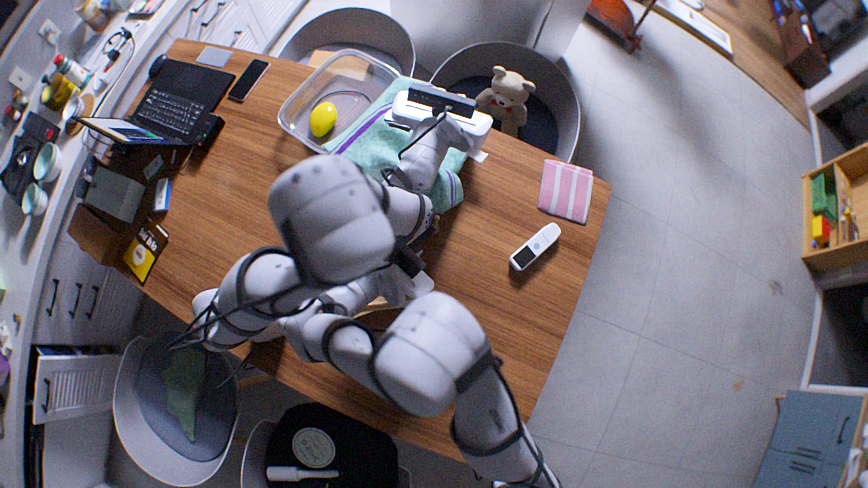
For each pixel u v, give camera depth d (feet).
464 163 3.207
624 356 5.269
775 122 6.262
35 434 2.483
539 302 3.003
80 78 2.925
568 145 3.950
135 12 3.217
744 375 5.165
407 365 1.046
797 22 5.544
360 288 2.191
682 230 5.658
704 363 5.229
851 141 6.463
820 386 4.626
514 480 1.491
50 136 2.749
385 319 2.965
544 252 3.078
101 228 2.864
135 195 3.023
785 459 3.821
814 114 6.464
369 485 3.411
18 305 2.571
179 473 3.120
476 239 3.089
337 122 3.268
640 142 5.943
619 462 4.937
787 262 5.589
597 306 5.412
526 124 4.150
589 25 6.438
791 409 4.294
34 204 2.524
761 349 5.252
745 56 6.633
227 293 1.429
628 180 5.798
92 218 2.882
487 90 3.786
